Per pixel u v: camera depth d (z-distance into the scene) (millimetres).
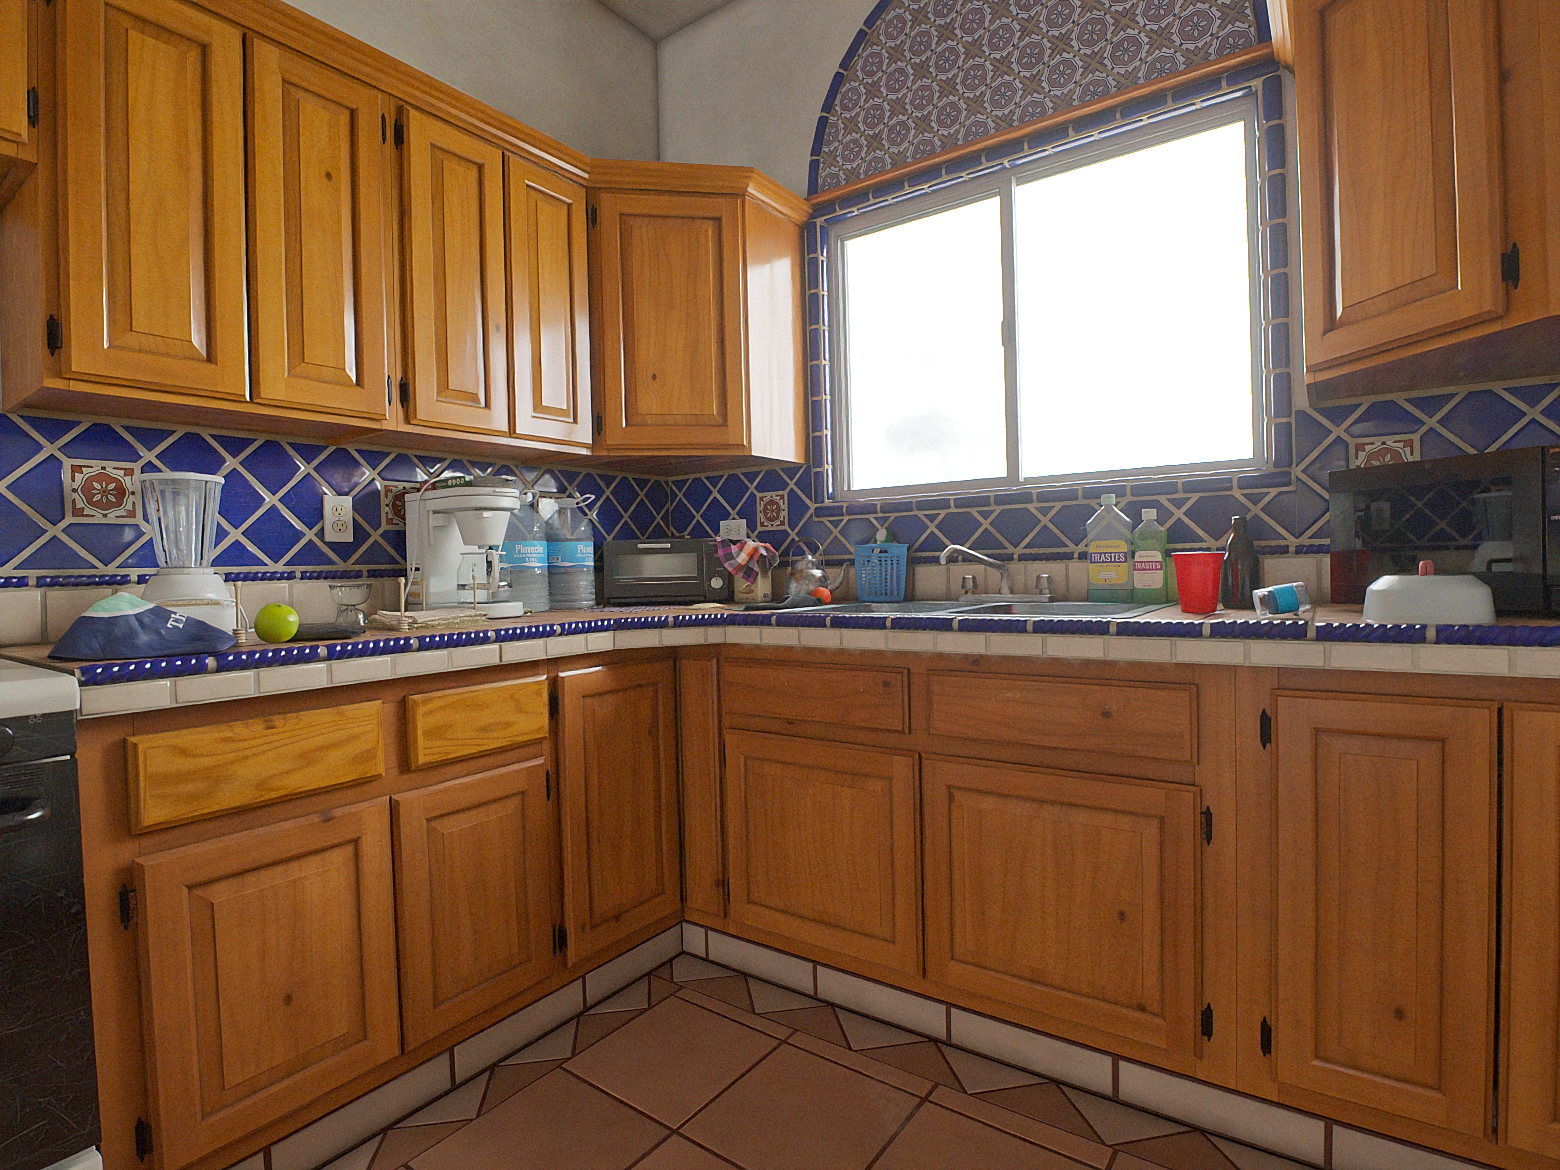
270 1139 1277
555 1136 1427
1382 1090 1213
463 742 1557
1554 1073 1095
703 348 2270
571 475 2558
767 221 2392
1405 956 1194
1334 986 1251
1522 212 1125
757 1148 1387
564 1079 1591
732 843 1969
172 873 1159
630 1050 1686
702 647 2036
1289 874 1282
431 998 1492
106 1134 1101
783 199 2403
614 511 2709
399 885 1452
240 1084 1228
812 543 2565
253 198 1521
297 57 1586
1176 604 1866
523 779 1670
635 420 2248
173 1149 1149
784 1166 1343
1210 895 1369
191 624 1261
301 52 1600
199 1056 1186
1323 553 1768
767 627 1870
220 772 1213
